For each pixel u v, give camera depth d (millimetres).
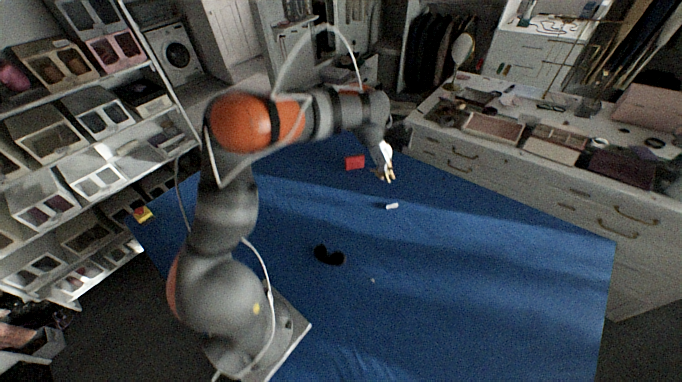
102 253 1809
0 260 1483
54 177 1526
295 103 557
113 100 1409
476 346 820
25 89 1248
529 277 952
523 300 901
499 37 2457
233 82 4194
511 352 802
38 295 1544
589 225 1226
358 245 1103
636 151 1183
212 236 537
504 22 2492
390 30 3683
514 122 1377
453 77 1843
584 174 1129
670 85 2170
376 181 1352
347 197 1293
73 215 1496
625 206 1088
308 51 2824
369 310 920
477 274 976
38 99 1199
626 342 1449
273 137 507
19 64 1357
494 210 1167
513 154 1252
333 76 2925
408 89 3552
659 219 1039
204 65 4600
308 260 1074
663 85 2188
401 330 869
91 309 1838
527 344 813
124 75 1709
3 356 1411
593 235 1044
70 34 1339
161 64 4023
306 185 1375
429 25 2910
